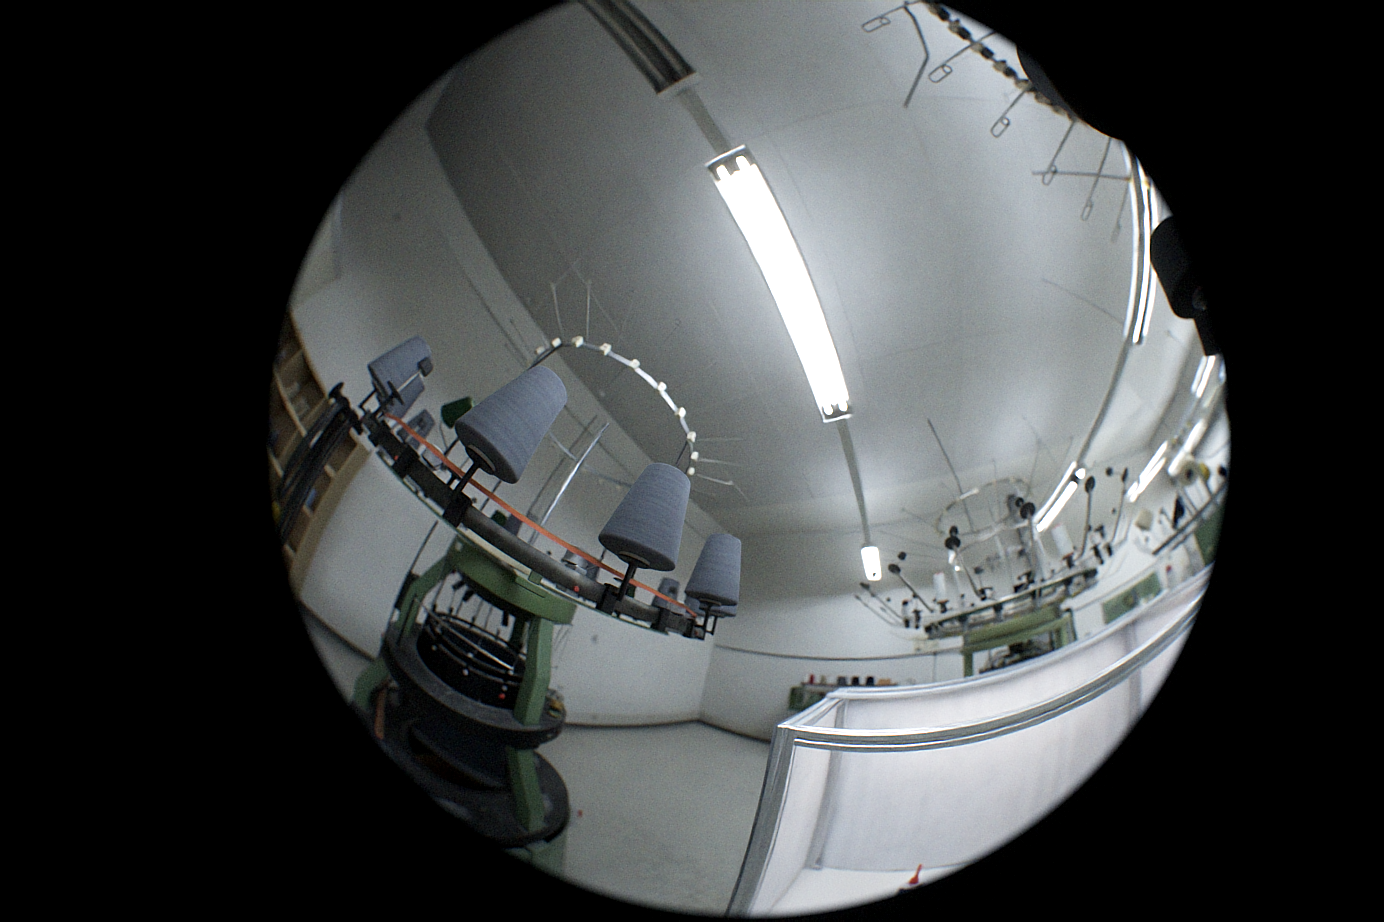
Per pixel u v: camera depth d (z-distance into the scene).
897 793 0.297
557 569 0.391
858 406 3.095
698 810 0.777
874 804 0.290
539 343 2.877
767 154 1.352
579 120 0.954
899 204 1.446
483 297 1.966
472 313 1.909
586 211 1.761
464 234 1.519
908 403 2.908
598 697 2.206
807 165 1.380
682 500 0.592
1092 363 1.557
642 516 0.493
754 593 5.309
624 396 3.600
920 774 0.330
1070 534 2.497
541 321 2.784
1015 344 1.957
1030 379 2.154
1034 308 1.585
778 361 2.859
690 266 2.210
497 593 0.562
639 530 0.468
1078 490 2.791
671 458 4.479
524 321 2.643
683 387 3.332
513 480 0.371
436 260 1.263
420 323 1.273
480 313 2.015
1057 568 2.356
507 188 1.350
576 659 2.254
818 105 0.926
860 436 3.434
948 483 3.882
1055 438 2.579
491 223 1.642
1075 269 1.018
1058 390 2.066
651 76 0.354
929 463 3.559
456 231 1.388
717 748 2.304
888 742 0.222
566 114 0.853
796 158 1.347
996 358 2.162
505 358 2.393
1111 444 2.156
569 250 2.078
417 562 1.059
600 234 1.965
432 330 1.436
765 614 4.838
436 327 1.479
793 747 0.277
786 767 0.243
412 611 0.335
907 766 0.388
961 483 3.825
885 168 1.241
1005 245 1.311
